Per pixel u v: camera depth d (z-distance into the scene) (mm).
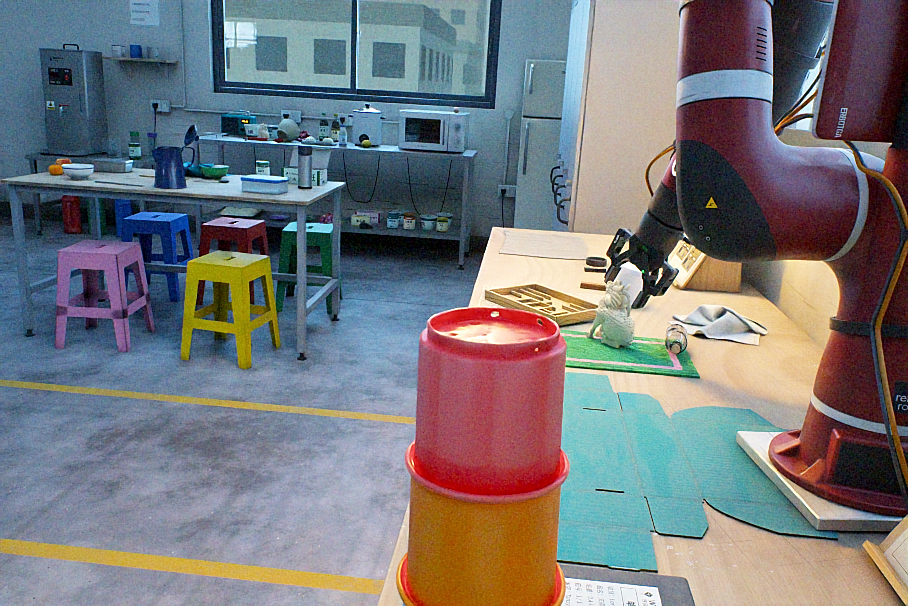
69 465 2476
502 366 326
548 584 369
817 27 988
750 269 2054
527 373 330
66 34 5886
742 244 863
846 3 793
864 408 864
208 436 2727
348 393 3171
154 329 3794
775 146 857
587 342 1425
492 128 5764
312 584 1961
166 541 2106
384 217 6030
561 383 349
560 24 5520
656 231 1304
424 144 5302
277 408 2988
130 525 2170
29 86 6025
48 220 6311
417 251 5939
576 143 2692
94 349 3500
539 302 1627
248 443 2692
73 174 3487
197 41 5804
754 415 1138
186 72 5875
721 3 847
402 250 5944
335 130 5639
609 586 605
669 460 981
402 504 2358
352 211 6042
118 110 6007
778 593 731
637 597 593
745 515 861
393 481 2492
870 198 859
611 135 2668
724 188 848
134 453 2577
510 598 354
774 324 1626
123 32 5840
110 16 5817
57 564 1983
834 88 816
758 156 844
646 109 2633
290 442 2717
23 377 3145
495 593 351
